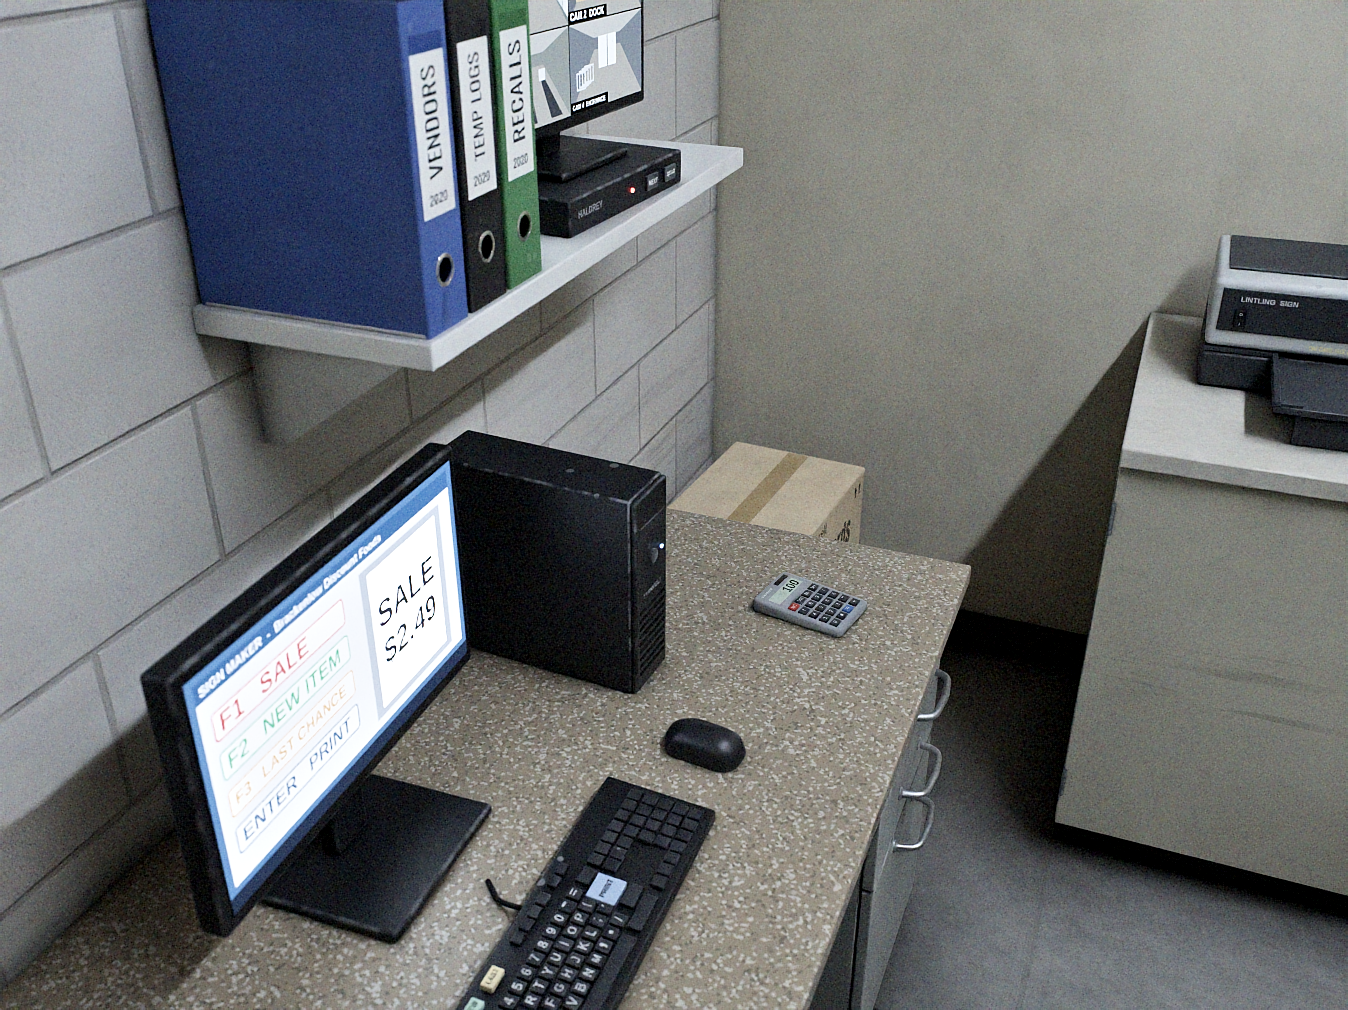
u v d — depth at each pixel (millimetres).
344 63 1175
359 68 1172
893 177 2679
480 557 1725
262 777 1204
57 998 1272
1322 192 2389
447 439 1924
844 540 2782
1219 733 2206
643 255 2510
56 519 1246
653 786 1553
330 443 1647
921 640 1832
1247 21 2312
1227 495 2017
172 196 1313
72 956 1320
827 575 1990
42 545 1235
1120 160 2497
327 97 1198
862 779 1565
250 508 1519
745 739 1633
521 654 1772
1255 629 2097
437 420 1887
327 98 1199
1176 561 2097
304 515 1622
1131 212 2532
